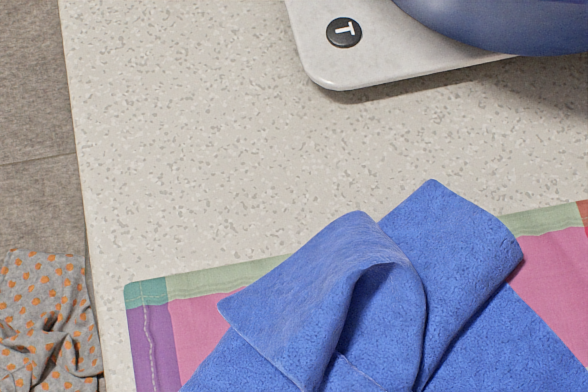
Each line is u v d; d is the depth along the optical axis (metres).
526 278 0.488
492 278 0.472
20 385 1.351
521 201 0.505
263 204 0.506
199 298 0.485
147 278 0.491
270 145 0.519
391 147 0.518
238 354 0.459
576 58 0.538
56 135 1.536
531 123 0.523
